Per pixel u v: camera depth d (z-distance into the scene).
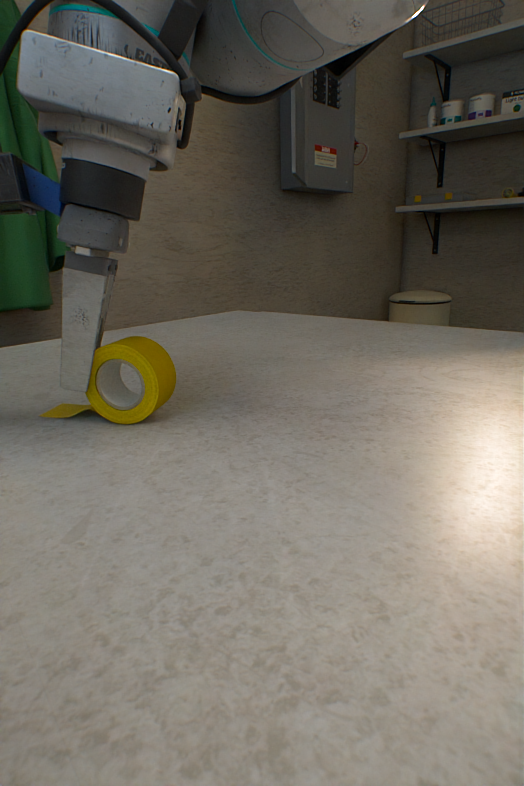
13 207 0.369
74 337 0.388
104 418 0.434
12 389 0.536
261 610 0.199
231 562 0.230
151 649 0.182
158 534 0.255
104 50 0.318
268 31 0.311
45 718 0.156
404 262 2.711
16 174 0.344
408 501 0.280
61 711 0.158
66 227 0.341
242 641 0.184
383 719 0.152
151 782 0.136
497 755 0.141
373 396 0.473
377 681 0.166
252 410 0.443
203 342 0.770
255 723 0.152
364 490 0.294
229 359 0.648
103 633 0.190
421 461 0.330
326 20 0.277
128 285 1.450
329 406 0.448
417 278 2.685
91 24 0.314
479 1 2.204
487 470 0.314
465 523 0.256
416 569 0.222
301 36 0.299
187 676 0.170
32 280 1.053
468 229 2.458
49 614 0.201
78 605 0.205
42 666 0.176
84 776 0.138
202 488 0.302
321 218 2.099
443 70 2.363
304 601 0.204
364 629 0.188
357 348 0.692
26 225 1.040
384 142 2.372
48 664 0.176
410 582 0.213
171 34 0.326
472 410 0.426
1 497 0.299
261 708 0.157
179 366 0.618
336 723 0.151
